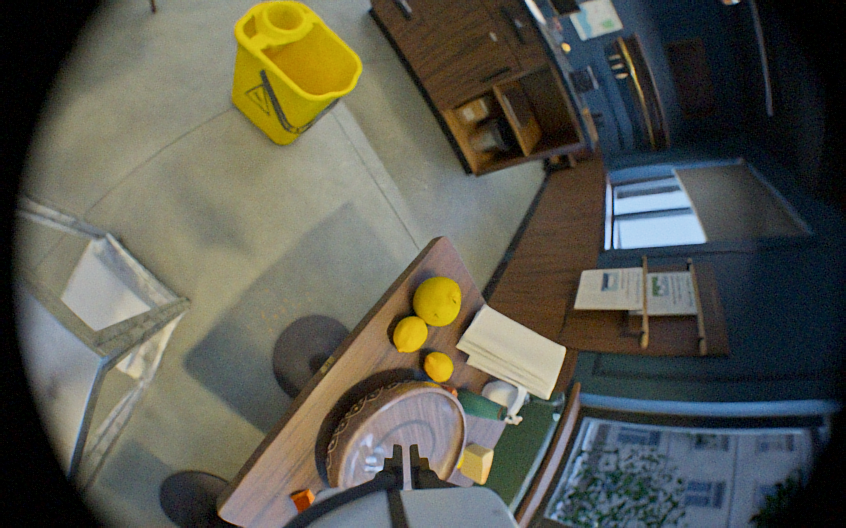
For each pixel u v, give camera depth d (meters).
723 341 0.604
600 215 1.830
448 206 1.684
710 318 0.717
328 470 0.273
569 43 1.990
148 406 0.427
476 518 0.075
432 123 1.615
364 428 0.302
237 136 0.764
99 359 0.092
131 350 0.181
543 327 1.346
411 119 1.478
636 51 1.591
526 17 0.837
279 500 0.237
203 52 0.551
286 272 0.945
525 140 1.445
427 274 0.502
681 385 0.645
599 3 1.431
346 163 1.161
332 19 1.018
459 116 1.592
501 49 1.034
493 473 0.743
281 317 0.915
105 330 0.127
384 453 0.344
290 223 0.964
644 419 0.746
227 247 0.764
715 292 0.770
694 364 0.660
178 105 0.536
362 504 0.082
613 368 0.920
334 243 1.114
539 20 0.874
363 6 1.166
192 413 0.563
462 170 1.817
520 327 0.559
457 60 1.196
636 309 1.018
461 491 0.100
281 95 0.626
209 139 0.673
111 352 0.117
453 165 1.747
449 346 0.537
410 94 1.478
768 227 0.715
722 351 0.582
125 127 0.373
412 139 1.479
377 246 1.283
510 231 2.273
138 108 0.398
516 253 2.069
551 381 0.478
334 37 0.652
